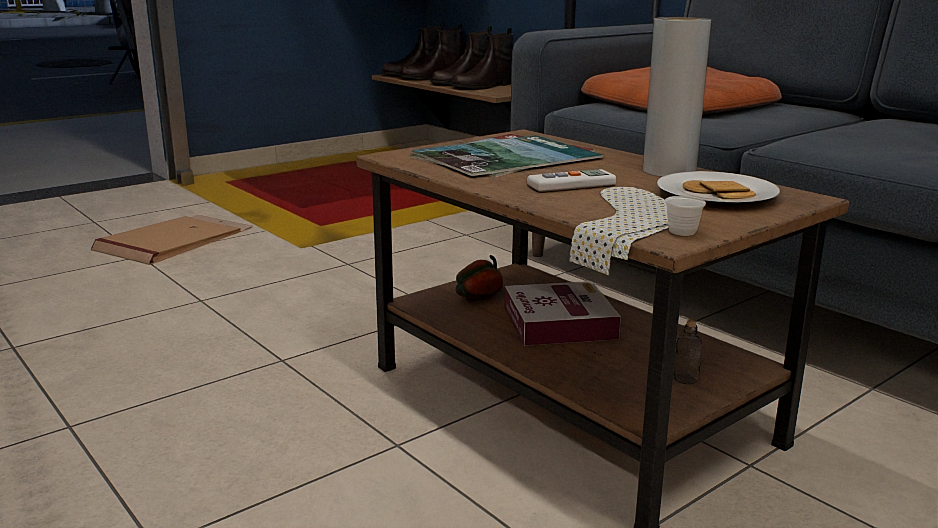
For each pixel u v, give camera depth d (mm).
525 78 2091
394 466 1346
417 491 1283
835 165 1531
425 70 3317
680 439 1184
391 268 1595
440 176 1385
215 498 1264
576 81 2135
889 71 1899
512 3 3206
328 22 3344
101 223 2578
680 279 1060
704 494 1282
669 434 1168
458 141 1654
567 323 1433
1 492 1276
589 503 1257
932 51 1825
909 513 1237
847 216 1512
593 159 1509
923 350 1759
